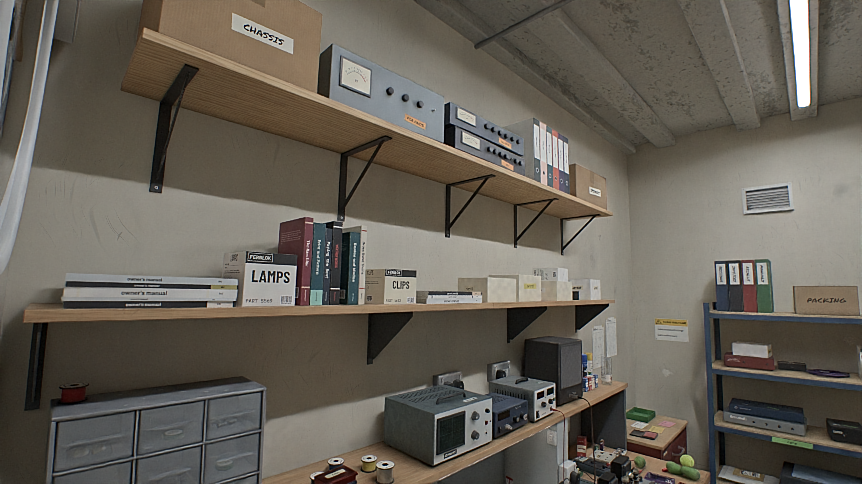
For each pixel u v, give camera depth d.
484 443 1.362
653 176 3.427
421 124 1.284
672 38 2.023
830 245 2.572
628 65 2.288
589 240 2.864
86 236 0.876
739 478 2.551
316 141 1.271
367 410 1.390
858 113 2.525
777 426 2.423
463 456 1.282
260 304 0.936
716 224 3.060
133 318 0.724
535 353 1.969
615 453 2.244
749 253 2.891
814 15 1.693
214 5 0.836
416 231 1.626
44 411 0.800
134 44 0.966
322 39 1.366
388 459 1.248
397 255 1.543
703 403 2.997
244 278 0.914
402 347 1.527
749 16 1.826
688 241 3.188
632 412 2.859
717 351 2.952
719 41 1.918
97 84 0.907
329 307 1.024
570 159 2.734
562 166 1.998
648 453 2.285
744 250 2.915
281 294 0.975
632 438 2.369
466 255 1.845
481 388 1.854
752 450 2.750
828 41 1.972
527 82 2.382
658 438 2.367
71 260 0.853
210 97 0.975
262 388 0.948
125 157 0.939
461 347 1.773
